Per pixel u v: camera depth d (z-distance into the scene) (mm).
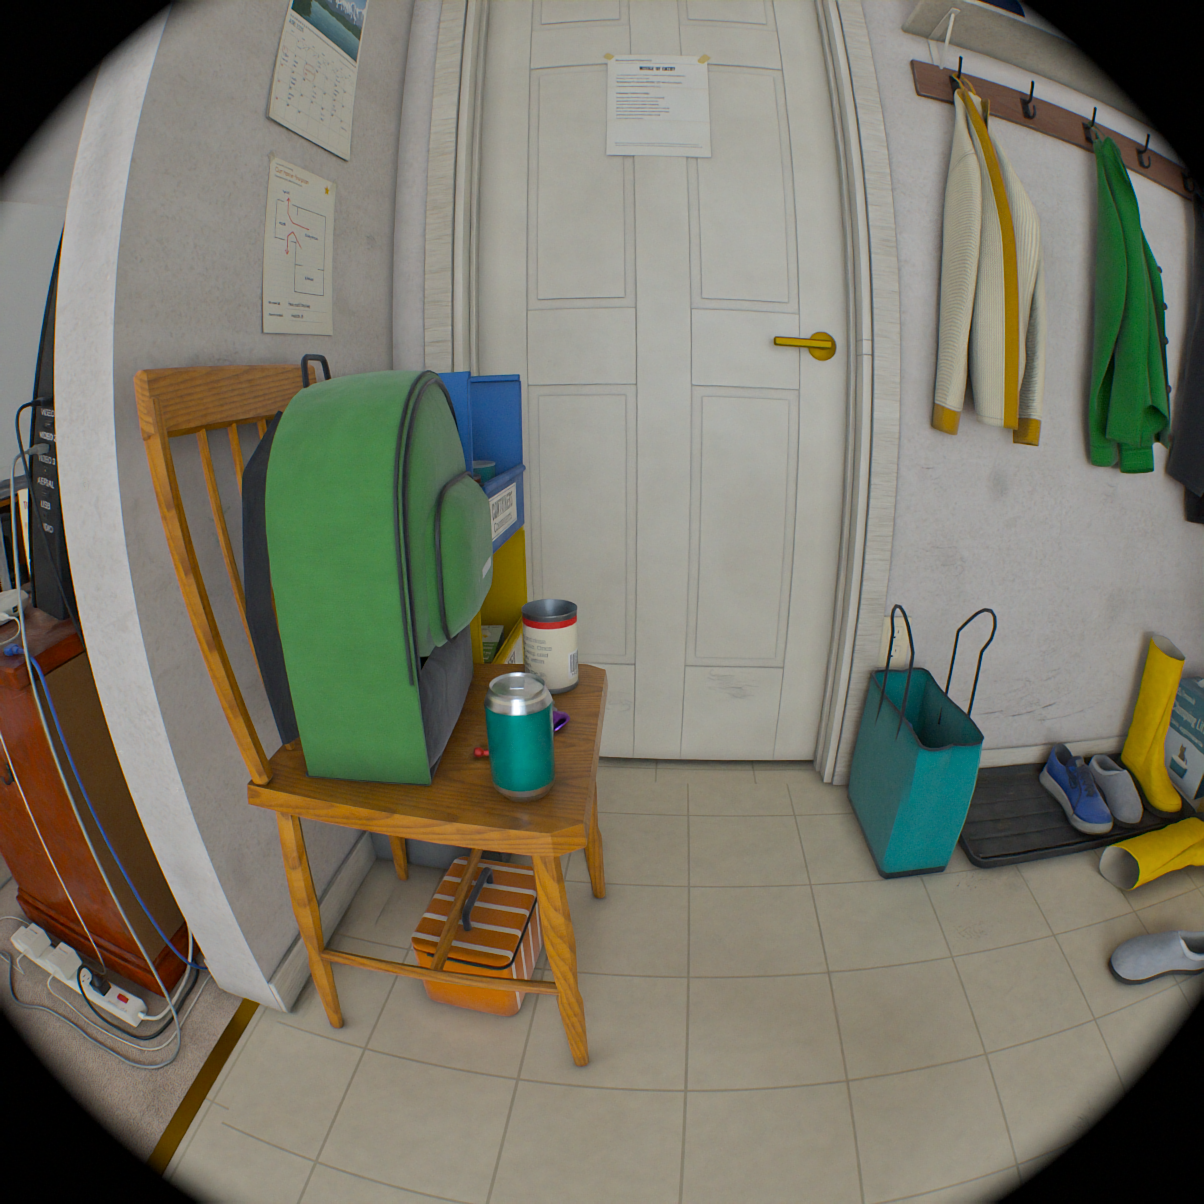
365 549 596
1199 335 912
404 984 881
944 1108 577
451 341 1224
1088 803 1103
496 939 832
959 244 968
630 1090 702
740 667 1462
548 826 616
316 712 647
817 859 1176
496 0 1034
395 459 586
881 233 1063
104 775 708
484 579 753
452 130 1080
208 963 772
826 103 1058
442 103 1059
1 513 2413
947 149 984
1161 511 1141
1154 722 1143
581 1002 714
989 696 1331
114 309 487
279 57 617
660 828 1307
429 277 1184
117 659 607
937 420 1132
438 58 1021
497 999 819
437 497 651
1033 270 927
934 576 1268
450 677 739
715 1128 627
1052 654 1283
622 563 1420
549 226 1220
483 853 1141
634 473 1363
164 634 632
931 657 1320
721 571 1402
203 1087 589
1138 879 842
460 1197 513
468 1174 551
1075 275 1020
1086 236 983
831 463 1307
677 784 1464
